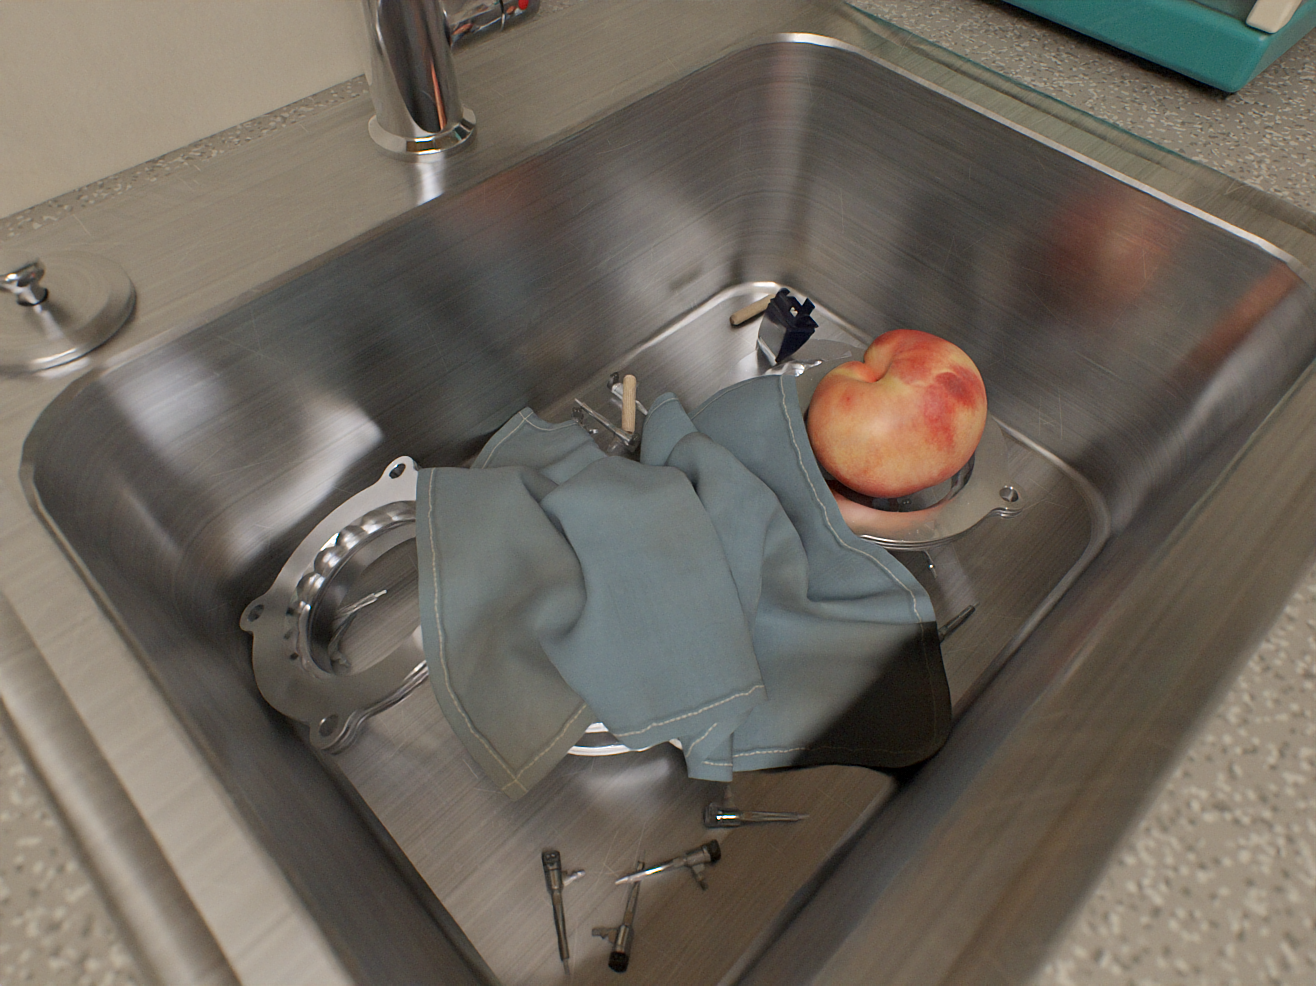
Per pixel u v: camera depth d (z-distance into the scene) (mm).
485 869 391
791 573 439
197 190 400
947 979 219
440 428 490
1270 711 266
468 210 417
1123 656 273
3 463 306
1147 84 477
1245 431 359
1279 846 243
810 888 388
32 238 374
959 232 502
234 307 359
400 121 406
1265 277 400
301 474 436
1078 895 230
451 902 383
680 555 405
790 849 399
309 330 391
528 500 398
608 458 446
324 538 444
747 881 391
